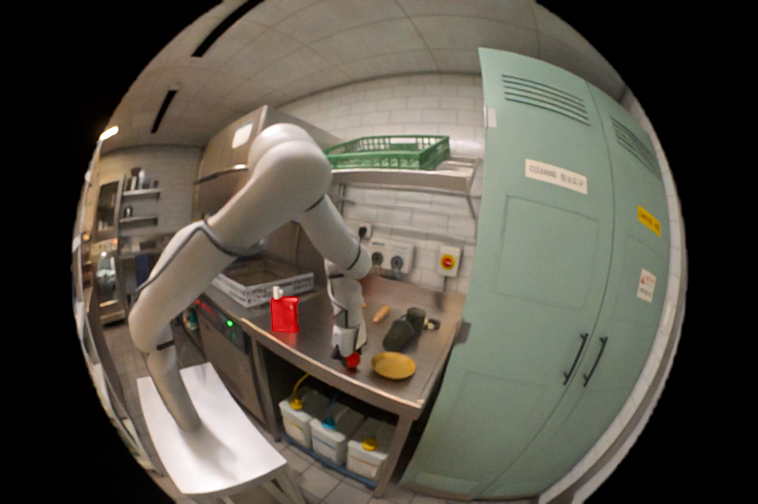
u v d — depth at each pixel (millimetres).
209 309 1040
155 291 210
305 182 223
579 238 435
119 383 494
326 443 884
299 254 1536
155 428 204
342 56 906
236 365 1007
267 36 560
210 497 135
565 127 387
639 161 220
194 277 228
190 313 1650
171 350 306
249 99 1332
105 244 867
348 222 1395
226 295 1091
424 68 976
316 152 217
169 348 304
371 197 1307
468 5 296
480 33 498
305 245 1501
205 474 192
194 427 309
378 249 1233
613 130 269
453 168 1083
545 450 485
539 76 369
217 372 1219
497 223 541
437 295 1188
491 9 259
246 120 767
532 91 401
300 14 433
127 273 1566
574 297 457
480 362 601
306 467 904
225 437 344
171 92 611
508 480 553
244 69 848
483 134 977
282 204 230
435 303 1198
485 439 606
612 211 360
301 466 902
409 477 780
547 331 503
